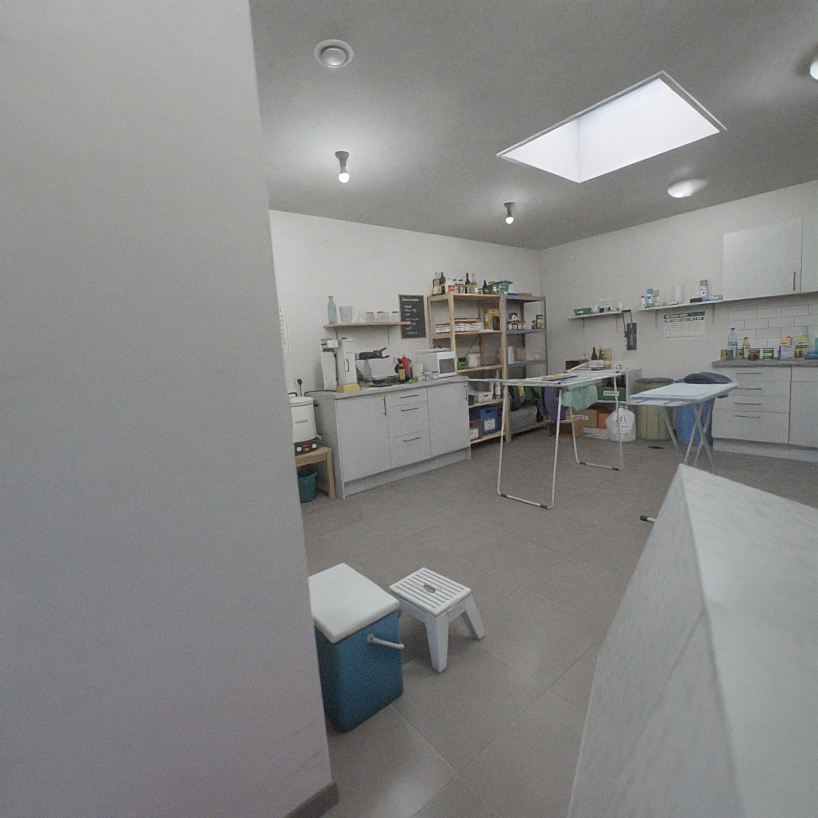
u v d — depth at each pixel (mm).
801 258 3706
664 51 1909
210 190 873
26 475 715
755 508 1032
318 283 3955
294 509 1031
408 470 4095
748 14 1698
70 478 754
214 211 880
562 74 2040
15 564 711
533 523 2857
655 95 2965
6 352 691
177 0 813
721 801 379
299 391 3897
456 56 1863
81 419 759
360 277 4238
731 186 3820
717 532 852
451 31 1709
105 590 796
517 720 1366
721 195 4066
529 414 5522
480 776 1193
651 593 1007
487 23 1678
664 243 4805
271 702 1019
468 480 3872
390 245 4445
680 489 1124
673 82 2137
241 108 901
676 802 466
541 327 5557
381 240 4371
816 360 3490
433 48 1802
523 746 1274
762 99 2361
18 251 693
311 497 3600
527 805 1106
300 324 3866
